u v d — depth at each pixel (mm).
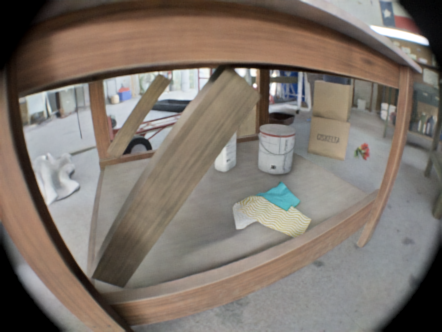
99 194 823
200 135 324
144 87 6529
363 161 1597
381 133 2483
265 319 515
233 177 937
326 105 1559
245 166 1037
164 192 334
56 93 4701
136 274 451
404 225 793
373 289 520
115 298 343
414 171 1351
